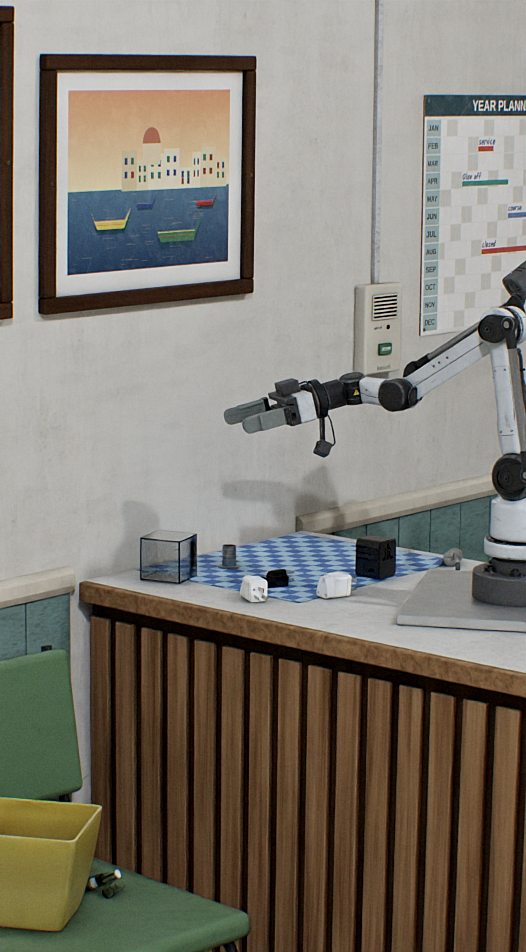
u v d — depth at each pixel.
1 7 3.782
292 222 4.454
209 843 3.992
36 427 3.991
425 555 4.335
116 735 4.106
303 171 4.461
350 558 4.302
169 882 4.067
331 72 4.491
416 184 4.744
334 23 4.481
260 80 4.333
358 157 4.587
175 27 4.138
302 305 4.506
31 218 3.923
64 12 3.921
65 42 3.932
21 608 4.003
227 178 4.282
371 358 4.642
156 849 4.077
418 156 4.738
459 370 3.960
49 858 3.532
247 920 3.683
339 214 4.562
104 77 4.004
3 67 3.803
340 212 4.563
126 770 4.101
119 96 4.038
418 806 3.689
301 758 3.847
